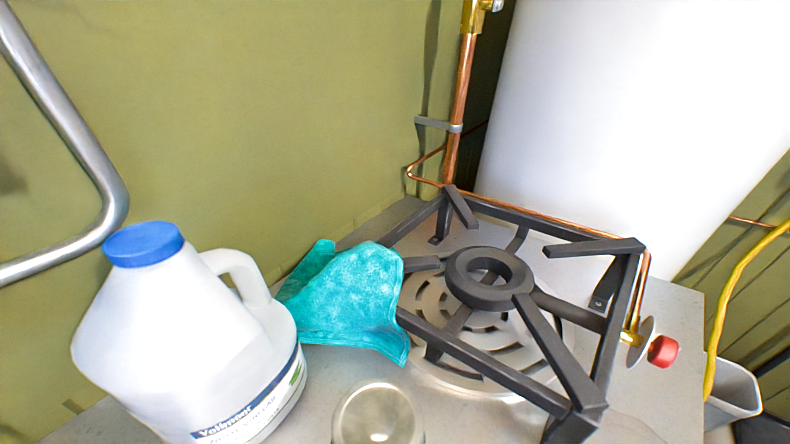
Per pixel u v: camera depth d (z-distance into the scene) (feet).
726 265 3.512
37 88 0.826
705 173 1.791
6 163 0.881
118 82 0.982
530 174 2.163
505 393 1.325
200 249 1.394
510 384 1.061
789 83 1.509
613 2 1.524
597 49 1.633
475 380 1.357
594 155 1.864
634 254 1.540
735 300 3.647
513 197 2.344
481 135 3.437
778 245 3.201
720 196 1.920
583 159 1.906
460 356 1.138
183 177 1.222
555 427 1.063
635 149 1.767
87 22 0.891
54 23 0.850
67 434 1.241
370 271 1.308
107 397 1.343
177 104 1.116
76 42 0.890
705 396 2.891
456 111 2.063
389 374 1.411
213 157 1.277
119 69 0.973
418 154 2.535
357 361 1.457
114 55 0.954
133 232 0.838
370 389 0.957
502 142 2.301
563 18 1.698
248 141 1.362
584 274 1.927
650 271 2.304
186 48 1.076
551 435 1.088
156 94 1.062
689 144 1.694
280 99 1.401
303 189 1.713
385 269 1.304
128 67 0.986
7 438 1.150
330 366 1.438
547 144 1.995
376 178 2.209
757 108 1.573
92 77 0.937
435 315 1.614
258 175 1.464
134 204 1.137
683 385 1.413
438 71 2.284
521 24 1.972
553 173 2.049
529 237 2.206
